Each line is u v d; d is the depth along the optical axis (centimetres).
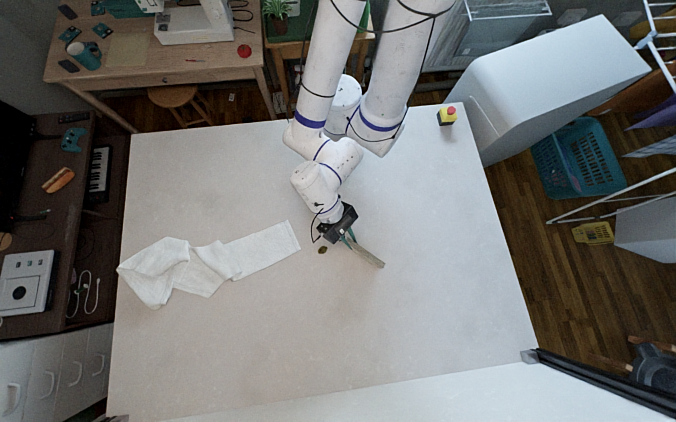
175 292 98.3
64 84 130.2
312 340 95.1
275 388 90.6
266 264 101.6
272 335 95.2
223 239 104.3
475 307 99.7
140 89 203.6
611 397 67.1
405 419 69.6
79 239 148.6
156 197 108.3
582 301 173.3
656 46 224.9
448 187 113.1
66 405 116.8
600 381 72.3
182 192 109.2
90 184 153.8
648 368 145.0
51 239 124.5
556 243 183.7
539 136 164.2
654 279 178.6
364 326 96.8
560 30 122.4
